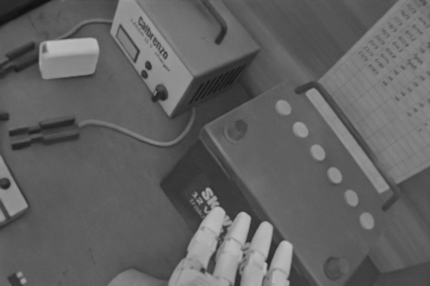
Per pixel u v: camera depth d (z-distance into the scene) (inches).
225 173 16.81
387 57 19.55
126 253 19.74
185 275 7.31
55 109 21.72
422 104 19.12
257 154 16.92
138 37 23.08
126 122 23.38
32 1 23.37
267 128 17.89
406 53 18.65
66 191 19.86
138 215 21.01
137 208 21.17
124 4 22.69
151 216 21.30
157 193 22.11
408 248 23.56
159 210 21.67
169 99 23.45
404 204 22.54
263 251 10.21
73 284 17.84
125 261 19.51
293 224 16.01
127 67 25.30
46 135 20.77
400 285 26.27
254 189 16.00
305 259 15.45
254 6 24.78
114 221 20.27
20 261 17.22
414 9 17.33
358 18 19.86
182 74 21.41
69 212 19.42
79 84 23.16
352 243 16.91
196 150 17.67
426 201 21.25
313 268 15.40
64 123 21.18
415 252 23.24
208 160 17.29
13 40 22.49
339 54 21.74
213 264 21.51
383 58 19.75
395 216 23.41
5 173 17.86
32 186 19.16
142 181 22.05
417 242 22.84
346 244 16.73
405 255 23.96
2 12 21.93
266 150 17.25
